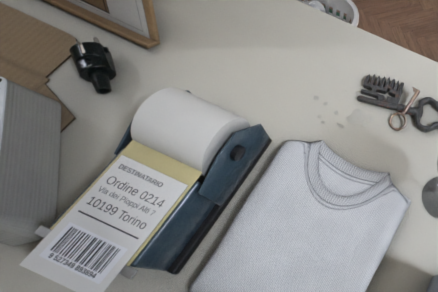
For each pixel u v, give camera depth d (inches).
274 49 22.21
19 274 16.97
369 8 61.41
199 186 16.05
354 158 19.84
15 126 17.29
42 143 18.24
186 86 20.88
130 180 15.74
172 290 16.96
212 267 16.62
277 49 22.22
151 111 15.98
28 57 20.80
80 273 14.36
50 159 18.38
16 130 17.27
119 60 21.23
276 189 18.20
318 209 18.03
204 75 21.22
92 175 18.71
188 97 16.82
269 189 18.11
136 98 20.41
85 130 19.57
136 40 21.16
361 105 21.12
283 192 18.25
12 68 20.51
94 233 14.90
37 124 18.30
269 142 19.63
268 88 21.16
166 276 17.16
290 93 21.13
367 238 17.68
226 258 16.78
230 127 16.53
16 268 17.05
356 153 19.96
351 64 22.16
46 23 21.67
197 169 16.07
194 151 15.69
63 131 19.48
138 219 15.17
